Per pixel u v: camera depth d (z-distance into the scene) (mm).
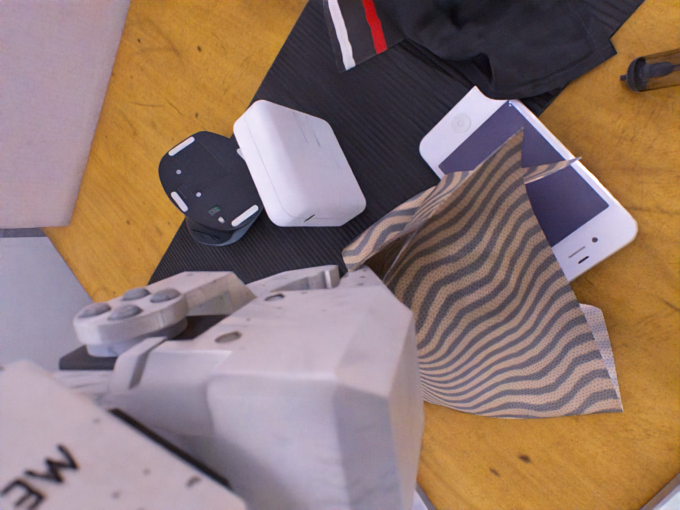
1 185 513
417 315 176
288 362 63
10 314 1256
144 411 69
